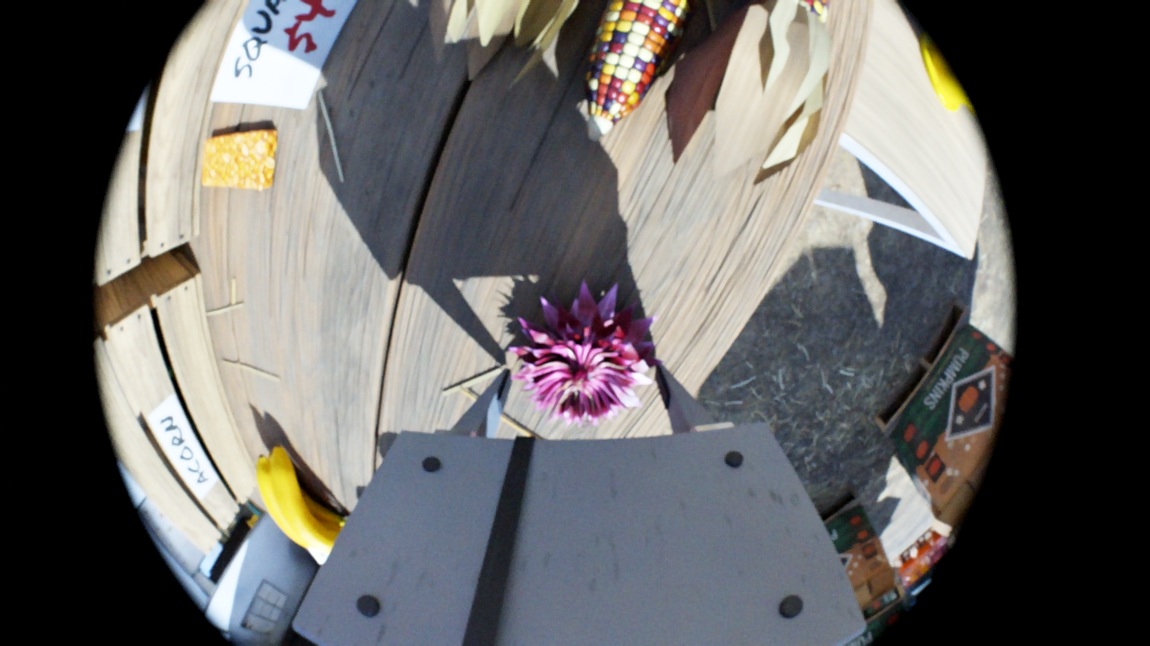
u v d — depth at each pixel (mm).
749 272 167
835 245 954
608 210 162
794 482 70
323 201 171
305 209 174
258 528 1829
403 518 73
